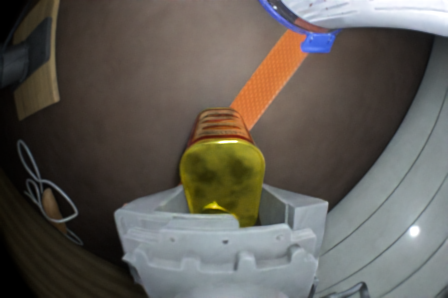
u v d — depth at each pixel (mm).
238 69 159
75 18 83
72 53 106
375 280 131
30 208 189
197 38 138
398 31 142
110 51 123
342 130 213
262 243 54
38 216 211
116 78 139
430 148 150
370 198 235
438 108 142
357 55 163
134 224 59
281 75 166
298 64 162
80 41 103
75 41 100
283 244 54
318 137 212
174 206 94
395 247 139
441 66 128
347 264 197
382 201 209
